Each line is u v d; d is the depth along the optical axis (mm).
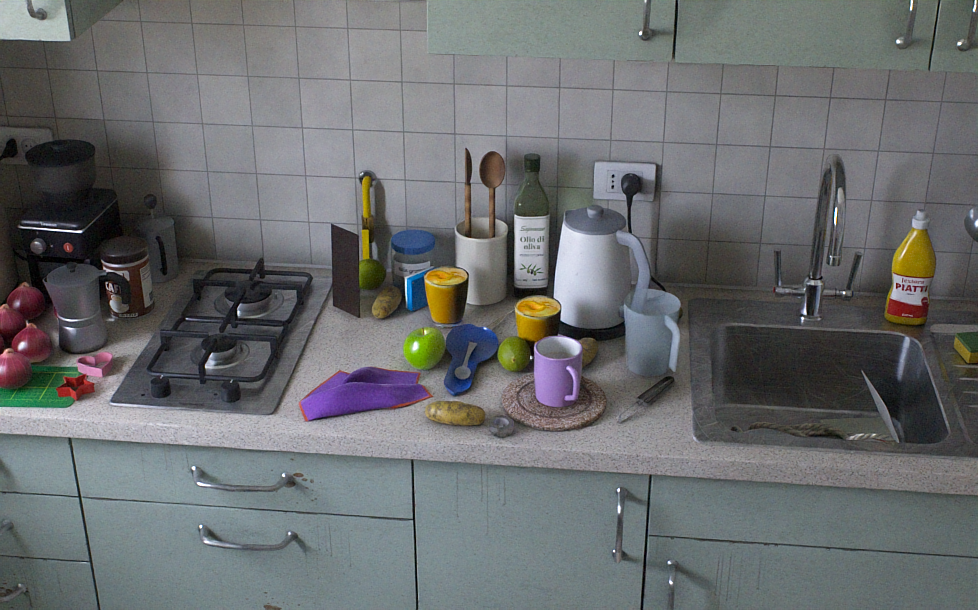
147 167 2743
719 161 2605
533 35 2198
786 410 2646
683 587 2369
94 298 2472
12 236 2852
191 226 2795
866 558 2299
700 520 2300
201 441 2299
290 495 2370
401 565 2415
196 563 2465
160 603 2519
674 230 2681
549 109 2593
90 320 2481
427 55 2570
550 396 2309
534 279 2659
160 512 2419
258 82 2633
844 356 2595
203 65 2629
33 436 2371
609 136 2605
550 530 2344
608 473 2276
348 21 2556
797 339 2591
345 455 2318
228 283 2645
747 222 2657
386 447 2263
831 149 2569
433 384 2405
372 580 2438
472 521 2353
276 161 2706
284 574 2454
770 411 2643
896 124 2533
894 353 2579
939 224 2615
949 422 2294
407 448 2259
